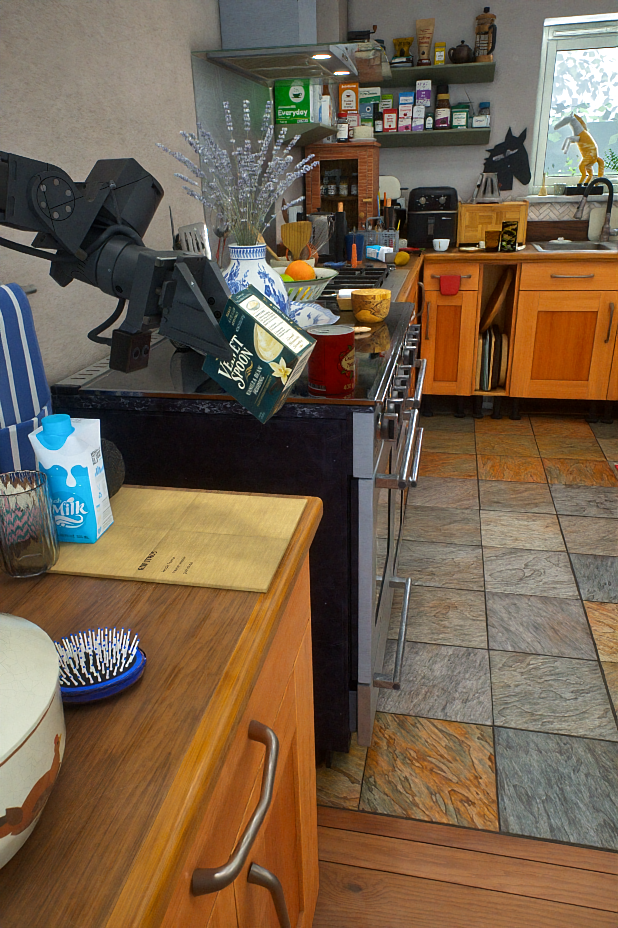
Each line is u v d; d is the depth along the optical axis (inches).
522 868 54.27
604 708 69.98
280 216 121.44
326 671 57.74
